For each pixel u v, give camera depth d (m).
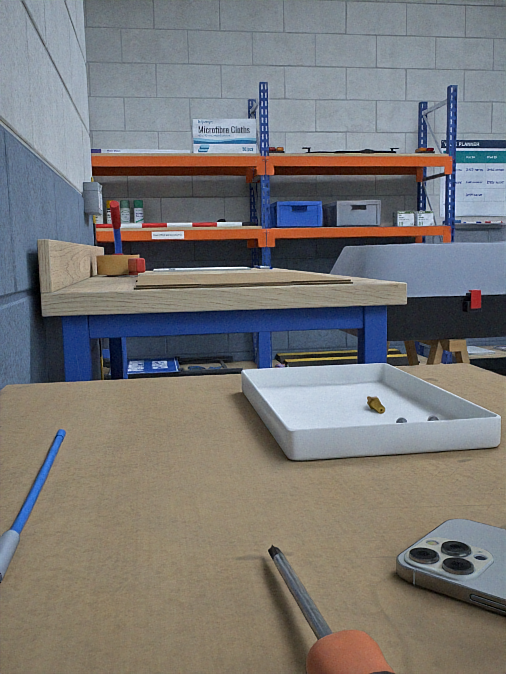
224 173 4.594
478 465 0.473
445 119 4.883
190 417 0.628
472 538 0.336
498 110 4.934
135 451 0.523
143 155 4.046
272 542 0.355
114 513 0.399
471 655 0.253
